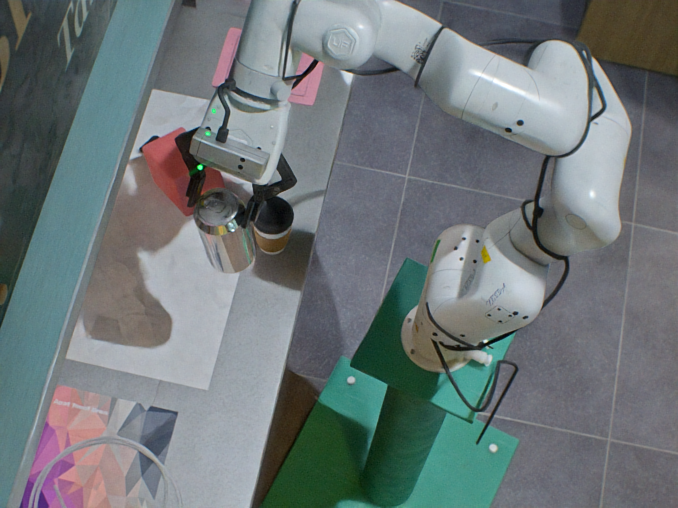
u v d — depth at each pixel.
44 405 1.153
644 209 3.061
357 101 3.173
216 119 1.402
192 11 2.114
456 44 1.348
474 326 1.602
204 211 1.475
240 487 1.761
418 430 2.198
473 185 3.076
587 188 1.392
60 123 0.933
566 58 1.360
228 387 1.824
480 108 1.334
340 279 2.957
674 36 3.075
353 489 2.726
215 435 1.793
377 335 1.945
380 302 2.934
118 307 1.874
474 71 1.320
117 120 1.220
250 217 1.470
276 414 2.810
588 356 2.888
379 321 1.955
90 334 1.854
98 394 1.814
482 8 3.314
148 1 1.238
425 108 3.170
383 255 2.987
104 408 1.805
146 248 1.917
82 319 1.864
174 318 1.869
